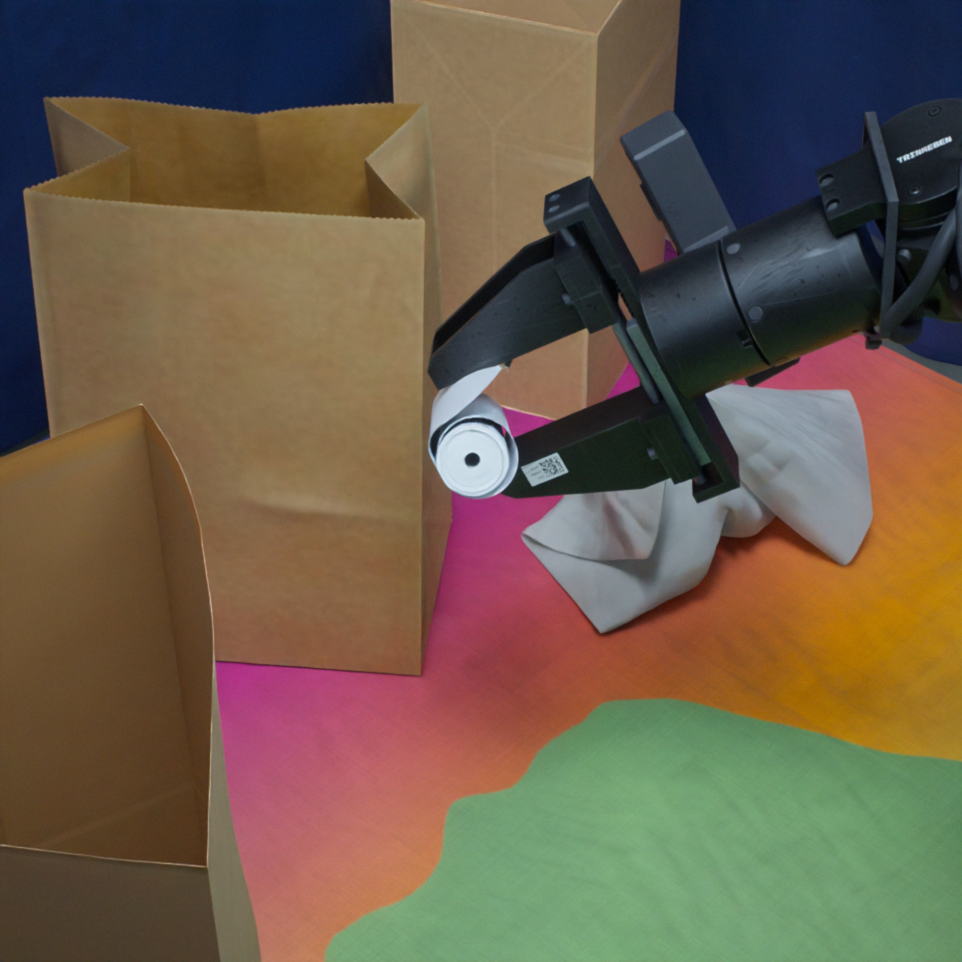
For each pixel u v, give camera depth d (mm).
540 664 1121
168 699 828
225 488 1049
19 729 797
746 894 1011
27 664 779
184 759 852
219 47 1250
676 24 1246
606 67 1126
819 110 1282
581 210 876
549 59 1117
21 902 609
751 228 894
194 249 965
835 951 987
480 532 1197
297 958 983
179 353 1001
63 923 613
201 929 606
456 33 1127
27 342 1219
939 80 1209
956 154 849
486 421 845
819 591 1162
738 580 1168
